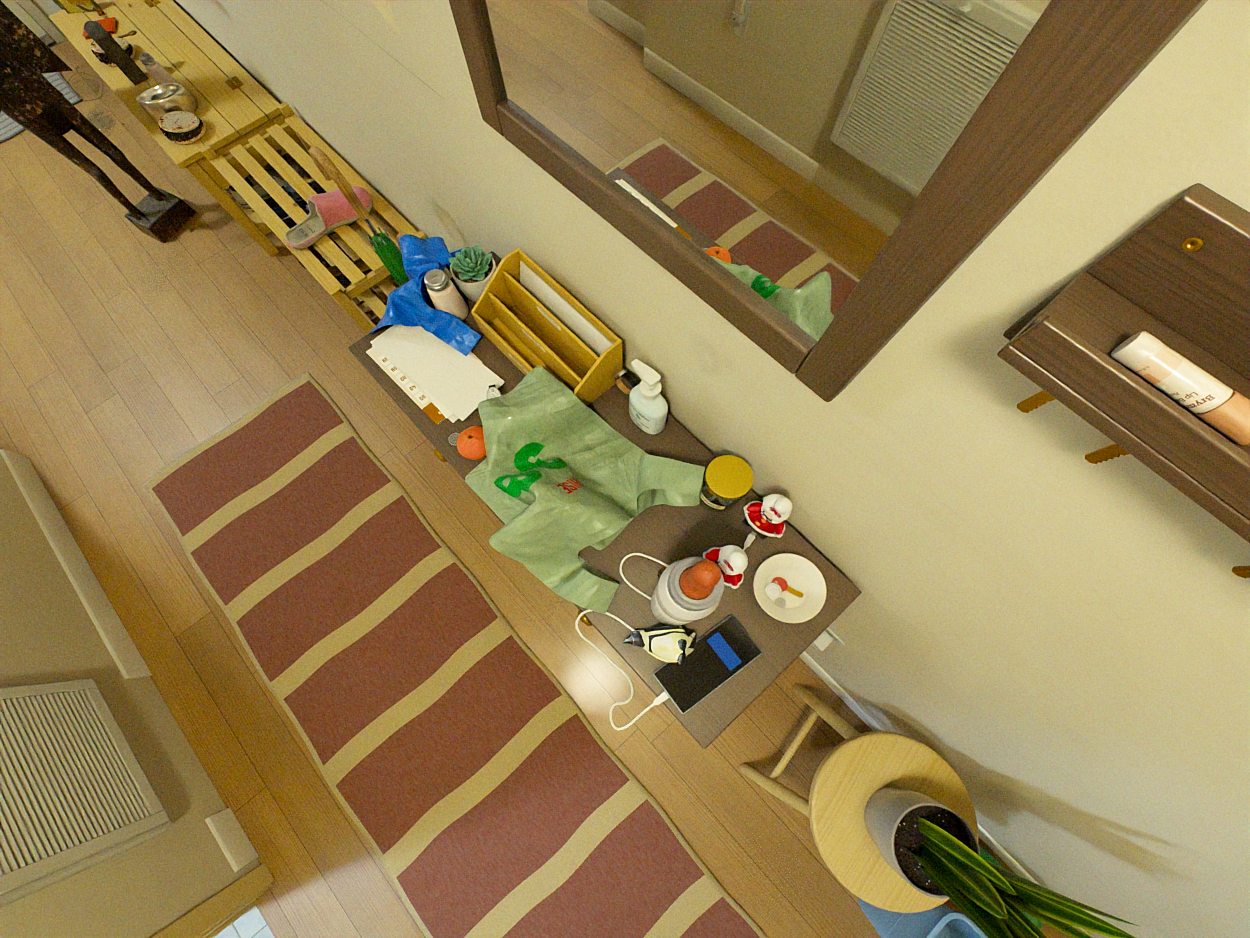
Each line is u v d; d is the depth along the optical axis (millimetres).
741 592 790
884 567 700
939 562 586
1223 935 674
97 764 1158
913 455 491
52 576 1500
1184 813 551
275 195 1474
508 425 810
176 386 1845
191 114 1601
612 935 1286
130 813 1136
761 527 757
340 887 1338
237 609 1574
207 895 1189
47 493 1718
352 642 1537
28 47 1481
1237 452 205
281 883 1344
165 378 1857
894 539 628
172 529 1671
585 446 873
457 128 770
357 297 1830
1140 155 226
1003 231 292
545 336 940
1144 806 605
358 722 1464
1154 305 249
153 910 1076
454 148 833
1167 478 232
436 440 887
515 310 960
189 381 1850
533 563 789
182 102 1614
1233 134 200
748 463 812
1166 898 733
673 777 1403
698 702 735
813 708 1307
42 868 933
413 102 829
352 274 1374
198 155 1603
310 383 1826
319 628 1553
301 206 1676
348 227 1427
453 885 1329
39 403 1838
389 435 1760
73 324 1946
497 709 1467
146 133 2274
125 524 1680
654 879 1322
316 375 1844
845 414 529
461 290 941
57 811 1027
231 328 1920
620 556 813
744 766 1382
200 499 1695
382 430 1767
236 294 1970
